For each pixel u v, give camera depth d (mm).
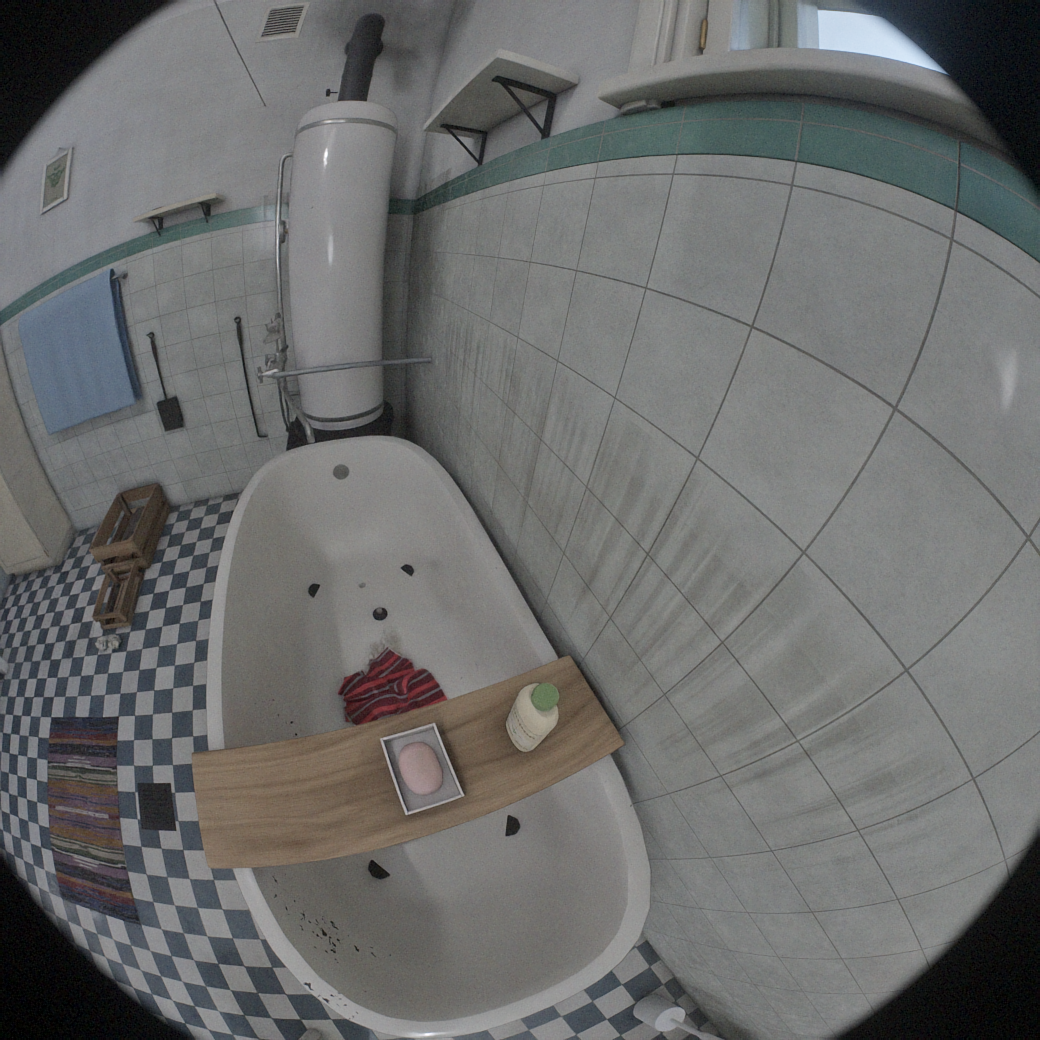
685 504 375
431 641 1070
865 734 180
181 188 612
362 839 335
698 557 369
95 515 1157
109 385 857
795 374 230
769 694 289
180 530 1358
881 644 181
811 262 180
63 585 846
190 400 1225
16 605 579
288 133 702
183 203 615
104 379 824
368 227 878
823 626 235
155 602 1033
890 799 133
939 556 135
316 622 1032
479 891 523
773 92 109
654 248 321
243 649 606
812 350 209
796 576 260
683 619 400
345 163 675
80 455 949
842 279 162
